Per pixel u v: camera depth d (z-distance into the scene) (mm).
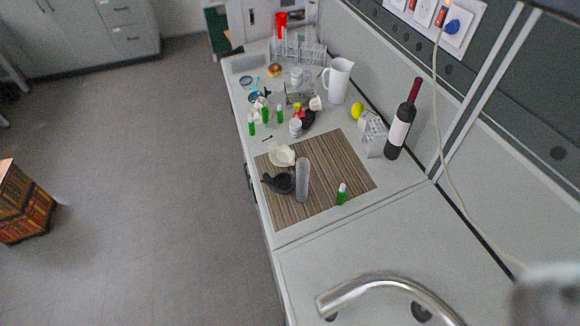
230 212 1927
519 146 638
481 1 647
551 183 588
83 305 1522
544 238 630
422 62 876
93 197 1999
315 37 1703
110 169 2177
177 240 1783
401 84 1003
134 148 2335
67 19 2670
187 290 1580
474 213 809
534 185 626
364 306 688
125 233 1813
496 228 748
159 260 1695
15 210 1596
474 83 711
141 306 1522
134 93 2869
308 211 868
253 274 1644
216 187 2070
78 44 2839
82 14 2695
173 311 1507
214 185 2083
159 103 2759
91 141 2386
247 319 1484
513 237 705
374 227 834
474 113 730
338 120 1171
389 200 897
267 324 1469
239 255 1721
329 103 1250
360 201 897
